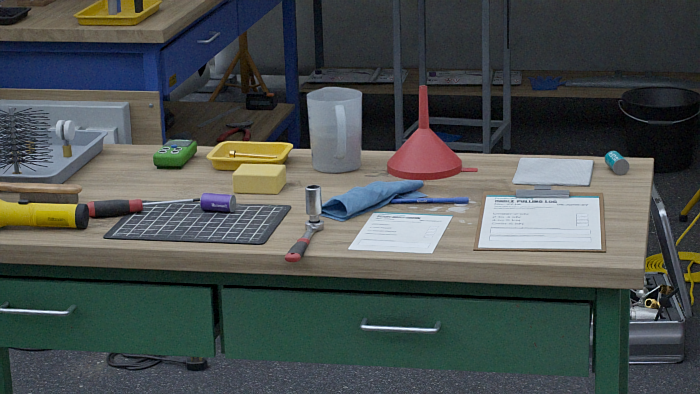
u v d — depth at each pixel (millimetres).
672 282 4754
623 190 3149
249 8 5747
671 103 6384
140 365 4621
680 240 5217
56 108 4815
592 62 7325
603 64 7318
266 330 2949
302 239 2895
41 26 4807
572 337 2839
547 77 6836
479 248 2851
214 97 7159
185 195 3203
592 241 2863
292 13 6417
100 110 4789
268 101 6417
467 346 2882
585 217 2989
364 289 2904
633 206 3055
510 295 2853
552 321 2837
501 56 7397
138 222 3044
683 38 7213
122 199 3191
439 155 3268
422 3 6449
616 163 3233
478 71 6878
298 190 3212
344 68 7130
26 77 4919
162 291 2966
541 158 3333
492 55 7404
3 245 2966
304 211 3086
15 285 3020
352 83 6840
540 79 6808
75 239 2972
